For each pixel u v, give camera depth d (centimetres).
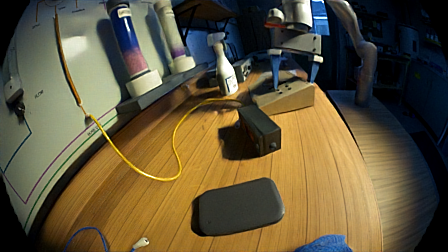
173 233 12.4
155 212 15.4
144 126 37.2
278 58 26.5
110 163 25.6
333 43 150.0
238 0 161.4
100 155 23.3
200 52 70.4
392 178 15.8
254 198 13.5
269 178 15.4
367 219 6.4
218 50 40.4
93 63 15.7
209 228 11.5
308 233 9.0
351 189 10.5
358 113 43.1
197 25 67.0
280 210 11.4
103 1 13.0
